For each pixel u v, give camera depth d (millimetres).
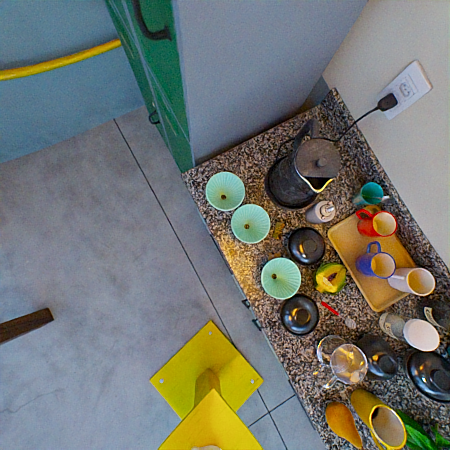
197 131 727
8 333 1292
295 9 497
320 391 849
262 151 923
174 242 1703
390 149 810
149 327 1634
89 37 1222
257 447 987
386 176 863
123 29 917
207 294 1683
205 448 966
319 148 701
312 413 840
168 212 1722
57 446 1541
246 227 889
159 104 1027
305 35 581
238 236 802
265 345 1677
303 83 793
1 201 1650
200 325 1659
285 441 1627
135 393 1588
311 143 703
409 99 688
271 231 894
